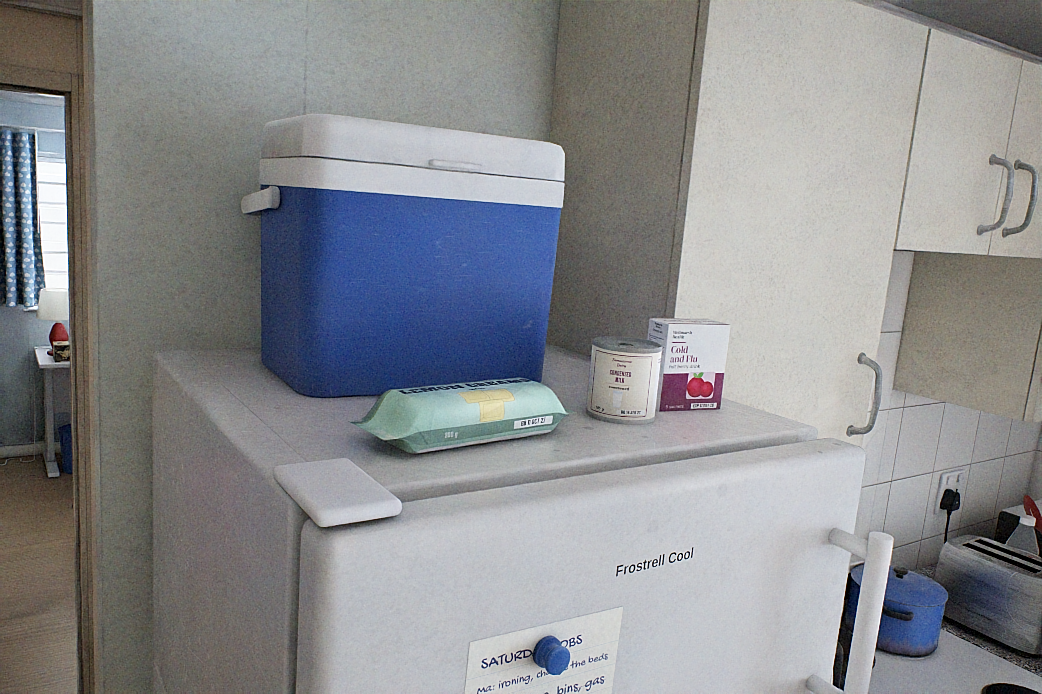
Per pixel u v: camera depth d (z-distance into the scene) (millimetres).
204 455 778
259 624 634
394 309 856
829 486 800
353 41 1121
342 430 731
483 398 705
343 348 836
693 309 1120
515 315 936
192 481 828
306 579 534
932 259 1938
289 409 787
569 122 1281
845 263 1290
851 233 1284
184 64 1010
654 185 1124
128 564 1088
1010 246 1568
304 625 540
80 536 2280
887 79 1260
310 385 835
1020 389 1782
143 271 1030
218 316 1092
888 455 2072
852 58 1204
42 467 5019
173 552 931
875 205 1304
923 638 1770
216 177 1056
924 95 1321
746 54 1083
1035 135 1540
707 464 728
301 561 541
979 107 1417
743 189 1129
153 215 1024
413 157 832
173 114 1014
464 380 919
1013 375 1793
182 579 891
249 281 1105
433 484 620
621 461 725
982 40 1857
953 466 2270
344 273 819
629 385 822
